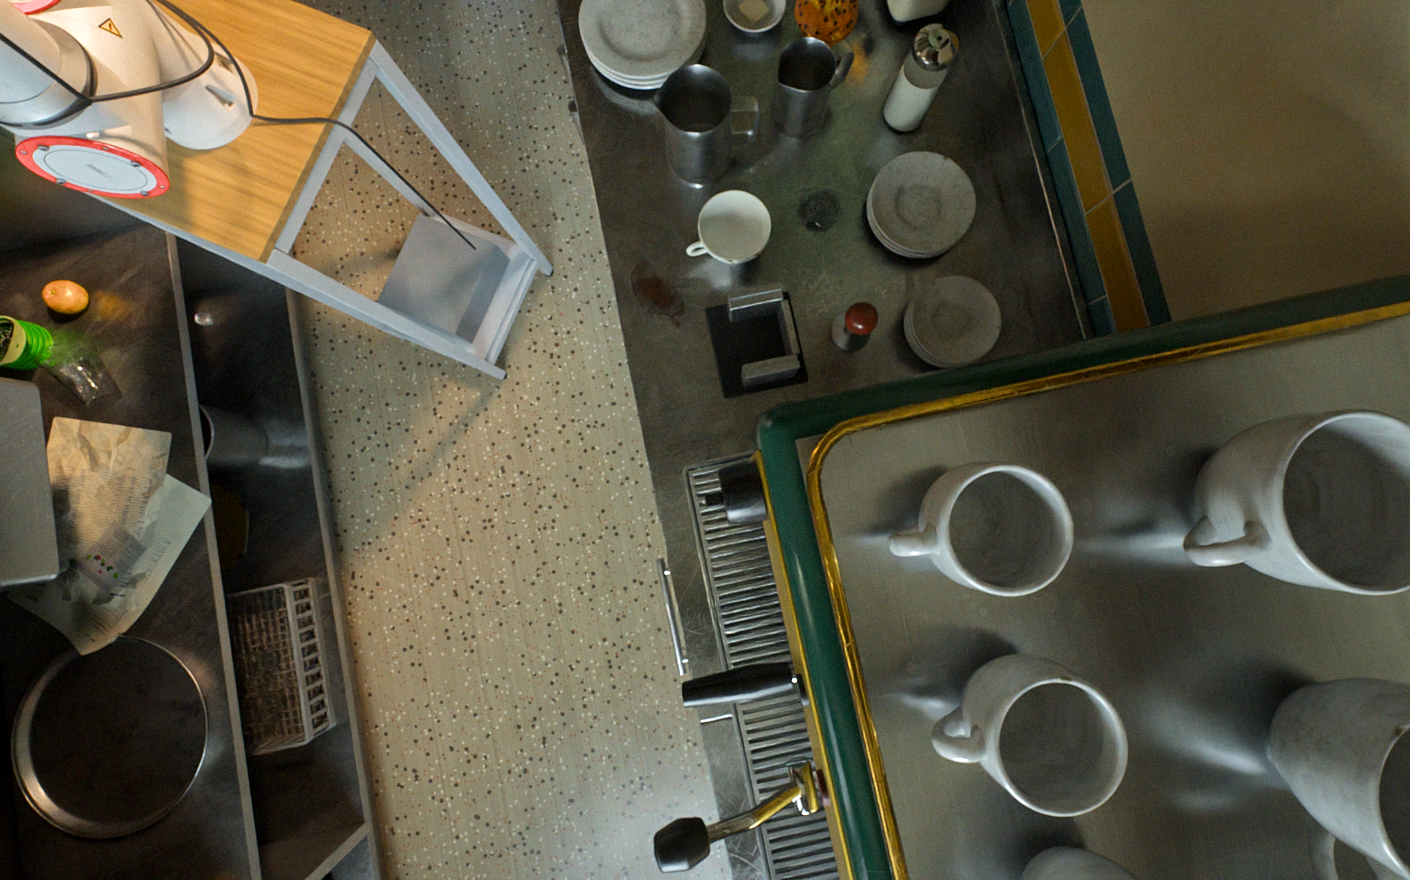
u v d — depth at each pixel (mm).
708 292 783
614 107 806
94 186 660
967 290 743
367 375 1683
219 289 1577
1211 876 302
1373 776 245
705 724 734
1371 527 284
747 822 372
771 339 769
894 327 779
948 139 802
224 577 1510
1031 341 778
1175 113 525
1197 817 305
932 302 743
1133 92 565
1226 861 303
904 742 308
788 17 818
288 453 1538
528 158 1742
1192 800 306
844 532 317
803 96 716
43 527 932
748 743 636
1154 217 571
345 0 1785
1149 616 314
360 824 1453
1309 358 326
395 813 1578
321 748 1473
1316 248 433
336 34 813
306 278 874
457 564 1637
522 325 1697
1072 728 287
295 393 1552
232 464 1449
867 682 311
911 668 311
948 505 263
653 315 780
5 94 539
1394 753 294
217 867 1140
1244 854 303
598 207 793
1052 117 684
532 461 1662
